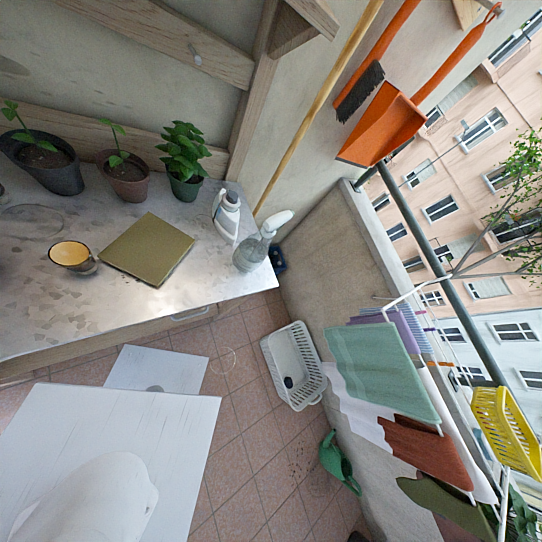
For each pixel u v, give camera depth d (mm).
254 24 330
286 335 1473
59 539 188
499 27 479
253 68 361
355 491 1131
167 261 393
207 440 386
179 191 452
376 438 691
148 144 427
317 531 1118
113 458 306
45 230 333
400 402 494
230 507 958
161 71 345
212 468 975
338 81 468
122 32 271
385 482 1062
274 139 563
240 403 1147
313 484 1197
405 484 549
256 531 977
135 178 384
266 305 1480
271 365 1219
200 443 379
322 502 1187
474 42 403
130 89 354
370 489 1176
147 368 973
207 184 550
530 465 459
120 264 349
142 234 386
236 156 522
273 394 1266
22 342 277
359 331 556
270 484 1080
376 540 1230
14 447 272
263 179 710
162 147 372
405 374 470
